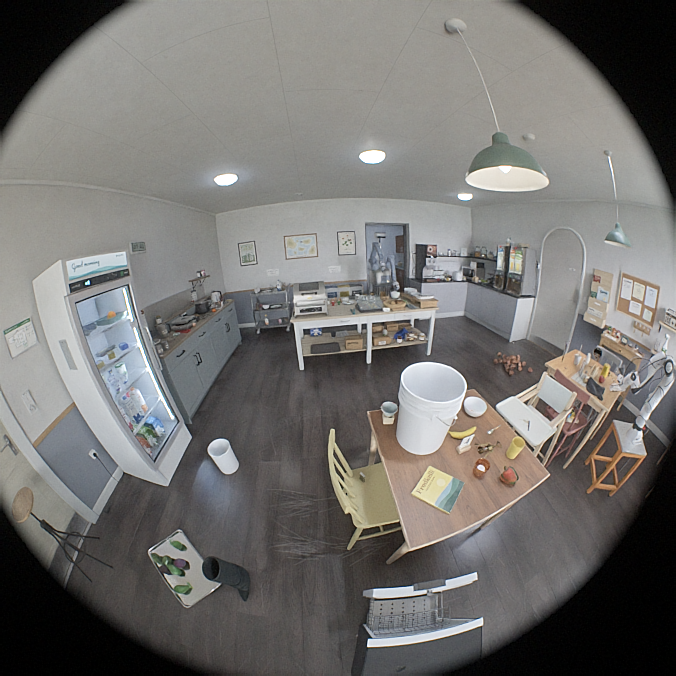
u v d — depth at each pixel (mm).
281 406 2295
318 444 1762
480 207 3789
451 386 884
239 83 647
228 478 1385
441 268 4312
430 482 673
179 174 1626
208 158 1493
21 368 406
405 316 2843
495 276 3368
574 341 1859
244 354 3578
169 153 1158
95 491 730
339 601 501
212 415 2130
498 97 530
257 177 2323
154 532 745
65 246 841
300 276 4594
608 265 1067
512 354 2652
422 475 725
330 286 4533
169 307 2514
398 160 1969
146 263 2022
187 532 847
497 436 792
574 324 1853
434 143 1423
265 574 669
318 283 2760
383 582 590
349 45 441
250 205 3826
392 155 1842
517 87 360
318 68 617
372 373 2791
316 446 1741
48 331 654
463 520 470
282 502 1214
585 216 1288
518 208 2710
